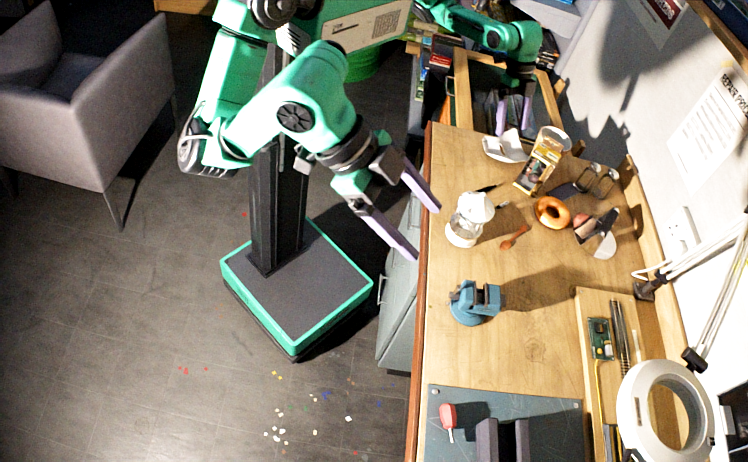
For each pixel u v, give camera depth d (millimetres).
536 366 913
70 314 1615
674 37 1132
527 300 1009
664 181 1133
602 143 1509
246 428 1513
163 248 1877
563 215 1149
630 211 1255
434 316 946
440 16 1025
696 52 1030
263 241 1474
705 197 958
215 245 1935
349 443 1547
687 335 937
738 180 851
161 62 1808
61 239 1798
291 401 1603
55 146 1434
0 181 1903
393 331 1436
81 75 1724
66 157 1475
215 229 1982
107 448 1360
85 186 1608
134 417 1448
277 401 1593
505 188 1212
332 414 1601
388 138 520
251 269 1626
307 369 1688
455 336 926
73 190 1959
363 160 484
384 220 530
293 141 1192
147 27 1631
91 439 1363
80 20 2806
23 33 1555
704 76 995
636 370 548
